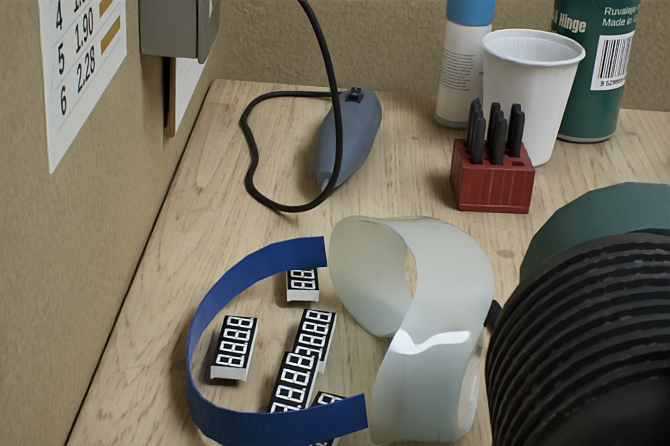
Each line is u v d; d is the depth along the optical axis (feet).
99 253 2.011
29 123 1.523
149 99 2.390
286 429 1.742
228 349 2.008
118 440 1.842
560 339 1.226
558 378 1.182
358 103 2.872
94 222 1.953
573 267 1.320
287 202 2.645
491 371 1.381
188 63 2.720
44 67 1.564
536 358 1.239
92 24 1.818
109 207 2.067
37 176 1.579
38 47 1.541
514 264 2.448
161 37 2.227
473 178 2.622
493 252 2.490
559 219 1.537
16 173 1.480
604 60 2.957
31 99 1.524
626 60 3.002
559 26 2.978
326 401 1.890
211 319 2.142
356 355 2.100
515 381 1.254
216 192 2.668
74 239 1.819
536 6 3.611
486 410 1.975
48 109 1.593
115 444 1.833
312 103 3.211
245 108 3.146
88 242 1.919
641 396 1.091
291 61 3.727
